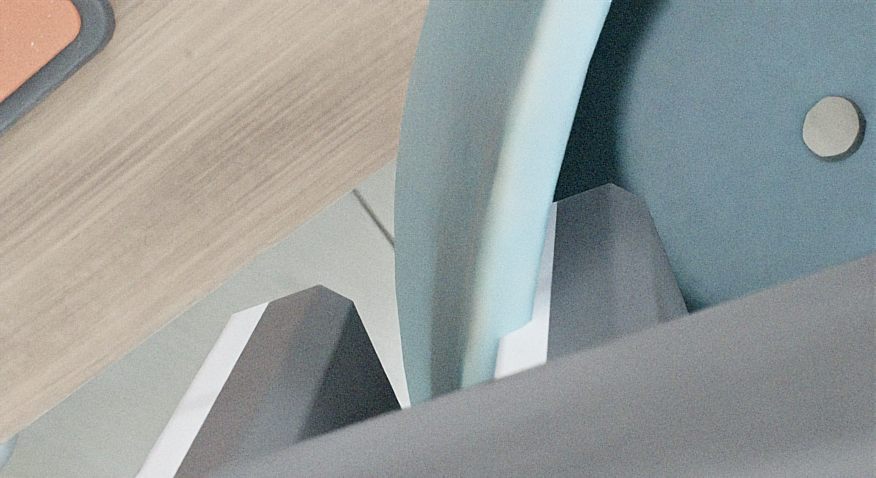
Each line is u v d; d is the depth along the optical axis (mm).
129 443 1267
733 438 55
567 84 101
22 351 424
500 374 97
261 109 397
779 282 272
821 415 54
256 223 403
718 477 53
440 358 129
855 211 272
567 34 100
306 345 119
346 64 391
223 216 405
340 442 65
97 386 1263
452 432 63
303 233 1203
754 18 263
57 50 394
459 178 126
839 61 267
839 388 55
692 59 263
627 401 60
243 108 398
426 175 149
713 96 264
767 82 265
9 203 416
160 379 1251
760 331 61
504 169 101
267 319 127
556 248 116
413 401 166
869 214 272
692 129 264
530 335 101
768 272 271
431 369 134
